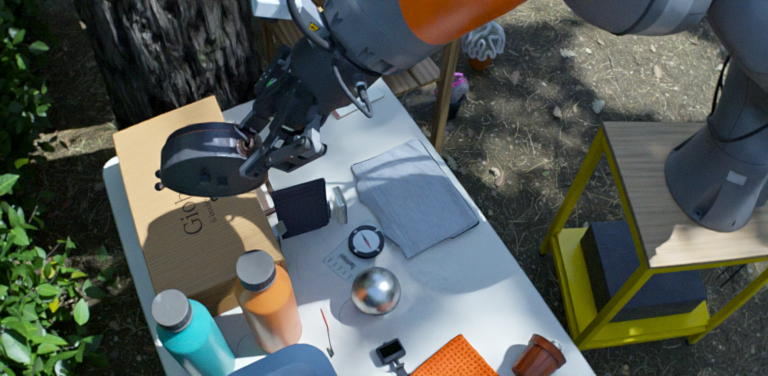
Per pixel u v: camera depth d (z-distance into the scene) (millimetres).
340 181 982
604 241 1480
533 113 2055
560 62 2211
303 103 509
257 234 816
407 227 922
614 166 1194
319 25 454
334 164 1000
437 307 864
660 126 1240
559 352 768
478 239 930
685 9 462
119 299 1612
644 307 1390
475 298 874
